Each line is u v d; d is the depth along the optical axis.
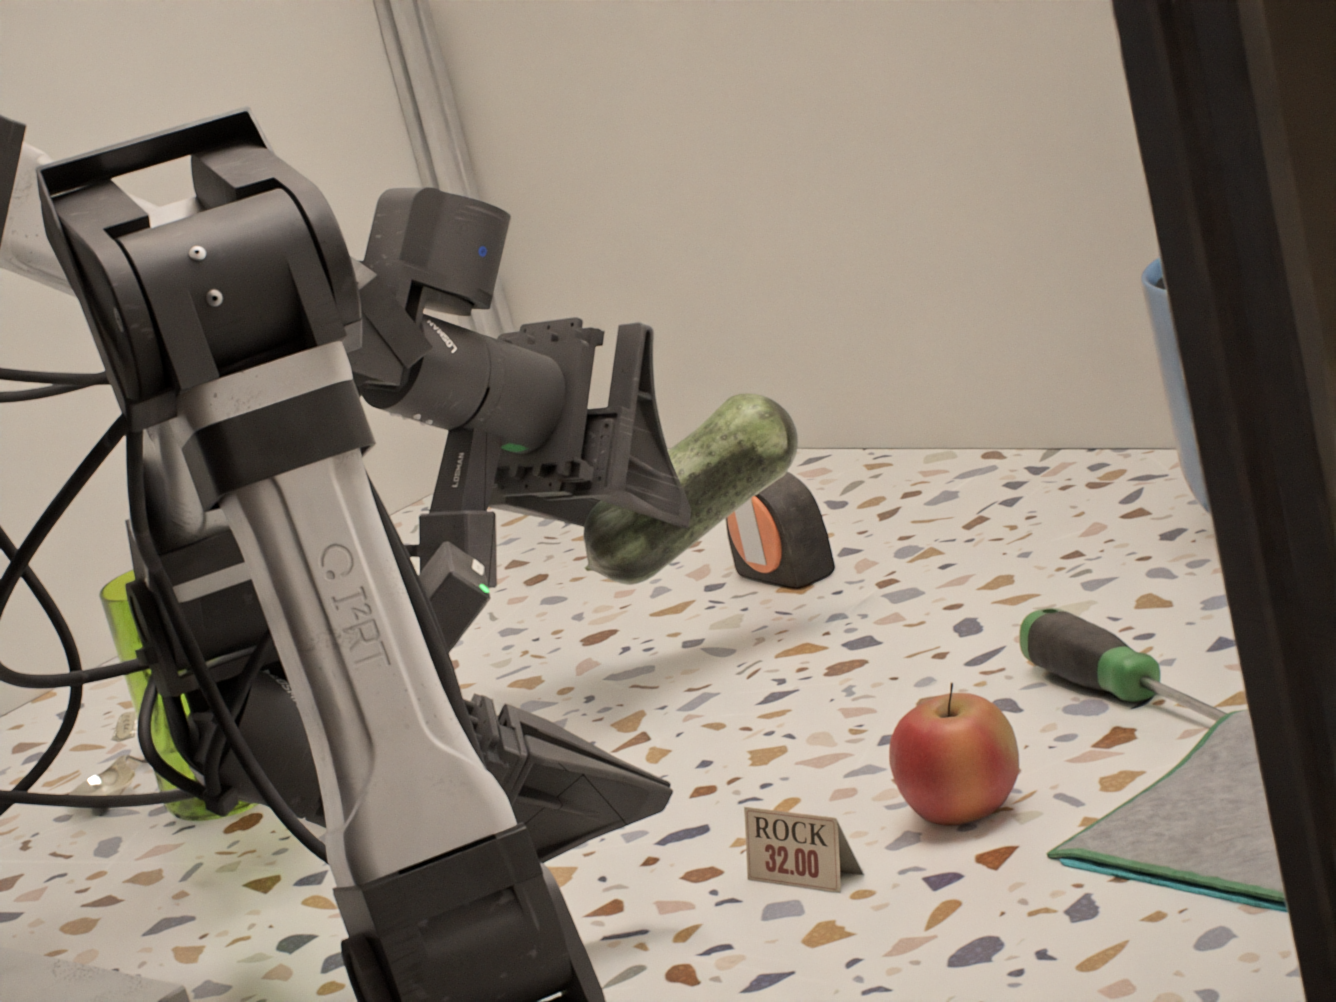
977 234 1.918
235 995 1.413
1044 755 1.448
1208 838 1.295
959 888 1.325
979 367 1.958
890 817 1.422
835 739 1.538
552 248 2.194
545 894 1.068
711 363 2.126
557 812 1.342
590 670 1.745
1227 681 1.480
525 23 2.125
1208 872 1.262
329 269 1.081
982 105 1.876
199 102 2.066
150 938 1.511
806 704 1.599
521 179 2.188
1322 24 0.595
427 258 1.542
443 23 2.183
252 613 1.297
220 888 1.554
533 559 1.998
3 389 1.952
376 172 2.188
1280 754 0.643
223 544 1.251
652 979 1.314
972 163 1.899
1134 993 1.188
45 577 1.979
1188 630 1.562
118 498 2.022
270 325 1.080
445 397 1.548
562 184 2.161
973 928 1.282
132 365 1.070
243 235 1.077
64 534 1.990
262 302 1.075
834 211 1.993
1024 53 1.839
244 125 1.168
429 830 1.063
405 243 1.533
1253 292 0.604
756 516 1.794
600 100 2.103
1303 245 0.592
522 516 2.110
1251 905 1.237
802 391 2.076
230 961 1.455
